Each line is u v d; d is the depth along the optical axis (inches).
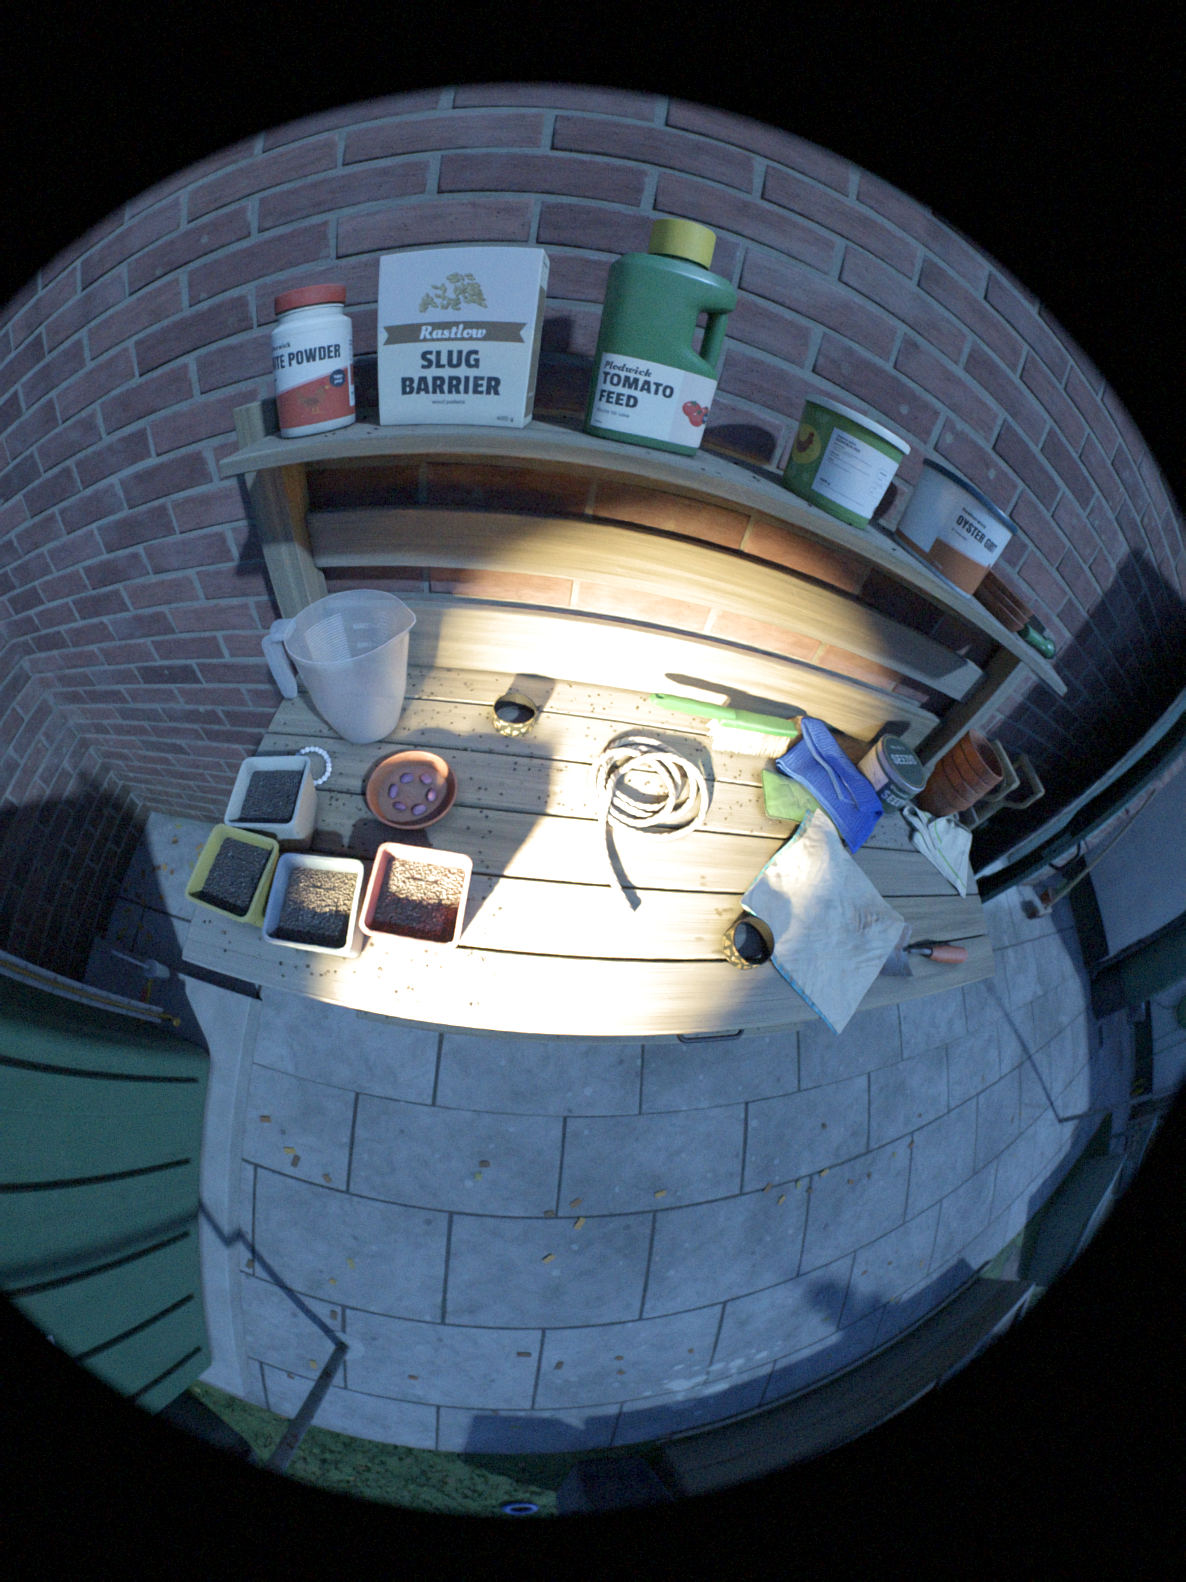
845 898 21.07
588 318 10.56
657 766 24.45
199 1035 37.03
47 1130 10.67
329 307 7.22
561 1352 21.64
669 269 5.70
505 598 24.67
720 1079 43.65
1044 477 6.96
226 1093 34.12
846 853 22.73
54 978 18.76
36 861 30.65
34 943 28.80
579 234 6.68
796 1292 23.75
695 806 23.62
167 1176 21.27
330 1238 28.91
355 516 18.50
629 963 18.68
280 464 11.02
